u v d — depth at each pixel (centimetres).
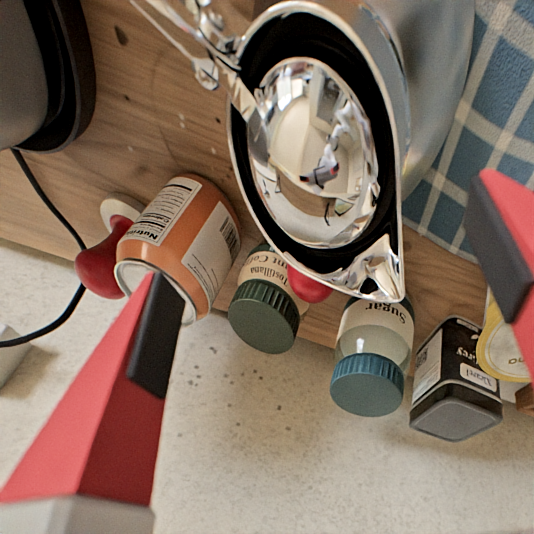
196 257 18.4
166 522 26.4
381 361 22.3
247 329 22.6
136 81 16.1
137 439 5.0
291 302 21.8
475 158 16.9
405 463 36.4
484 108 14.9
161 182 21.2
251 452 30.9
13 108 13.8
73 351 28.6
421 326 30.3
